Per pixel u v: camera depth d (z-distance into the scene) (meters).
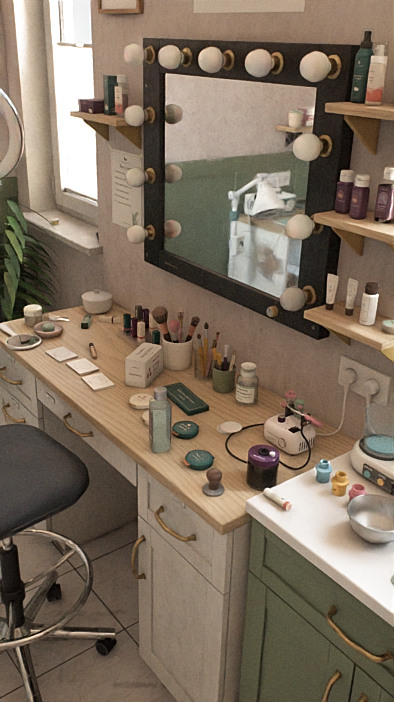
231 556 1.490
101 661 2.037
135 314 2.294
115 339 2.276
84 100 2.235
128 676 1.992
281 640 1.460
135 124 2.013
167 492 1.612
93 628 2.023
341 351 1.718
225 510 1.464
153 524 1.710
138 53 1.927
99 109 2.229
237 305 2.008
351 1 1.459
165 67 1.825
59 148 2.891
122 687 1.959
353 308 1.621
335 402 1.778
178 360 2.059
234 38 1.761
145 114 2.024
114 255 2.518
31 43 2.770
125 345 2.234
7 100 2.179
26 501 1.615
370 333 1.483
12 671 1.997
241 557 1.505
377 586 1.191
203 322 2.166
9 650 1.955
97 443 1.864
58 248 2.881
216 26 1.804
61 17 2.680
